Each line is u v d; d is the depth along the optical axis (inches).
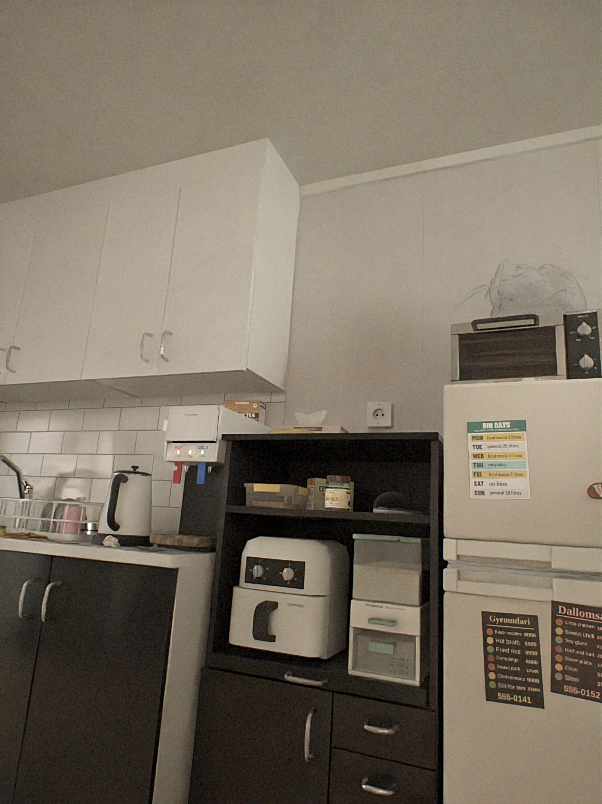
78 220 85.93
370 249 78.77
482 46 59.50
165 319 73.79
